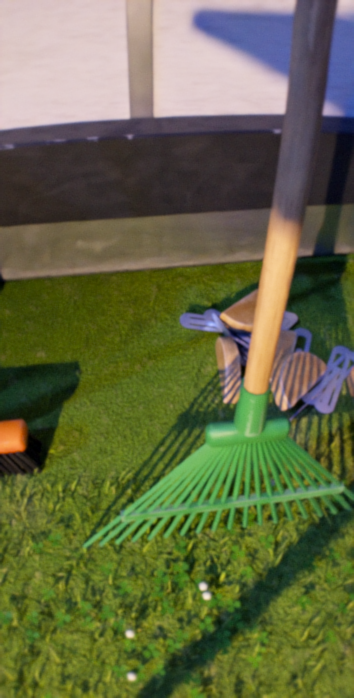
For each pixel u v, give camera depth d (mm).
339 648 562
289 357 797
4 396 816
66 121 736
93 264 986
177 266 1034
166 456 747
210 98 737
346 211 959
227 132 716
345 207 950
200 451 488
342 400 820
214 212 918
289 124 258
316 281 1016
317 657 556
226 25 635
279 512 692
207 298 978
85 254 961
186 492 545
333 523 681
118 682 537
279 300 342
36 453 731
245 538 667
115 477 724
